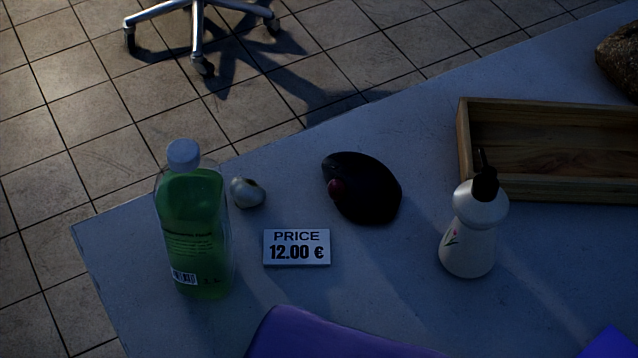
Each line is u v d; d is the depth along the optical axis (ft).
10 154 7.160
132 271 3.326
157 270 3.333
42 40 8.176
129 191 6.923
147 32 8.268
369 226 3.507
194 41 7.666
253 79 7.843
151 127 7.410
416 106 3.980
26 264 6.403
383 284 3.320
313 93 7.737
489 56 4.233
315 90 7.764
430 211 3.567
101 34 8.242
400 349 2.980
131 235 3.443
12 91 7.685
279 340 3.000
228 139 7.335
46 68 7.901
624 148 3.791
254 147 7.281
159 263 3.356
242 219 3.515
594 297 3.292
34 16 8.430
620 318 3.227
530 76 4.144
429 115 3.943
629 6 4.569
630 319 3.224
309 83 7.824
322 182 3.658
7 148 7.206
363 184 3.471
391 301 3.268
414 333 3.175
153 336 3.134
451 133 3.870
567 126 3.870
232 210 3.544
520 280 3.343
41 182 6.960
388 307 3.250
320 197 3.603
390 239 3.466
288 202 3.581
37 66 7.919
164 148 7.249
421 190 3.642
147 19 8.404
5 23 8.355
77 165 7.096
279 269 3.355
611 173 3.687
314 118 7.527
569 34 4.376
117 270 3.326
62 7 8.529
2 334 5.977
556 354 3.120
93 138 7.307
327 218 3.530
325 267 3.367
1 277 6.312
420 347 2.992
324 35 8.283
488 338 3.165
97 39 8.191
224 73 7.889
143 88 7.736
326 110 7.597
